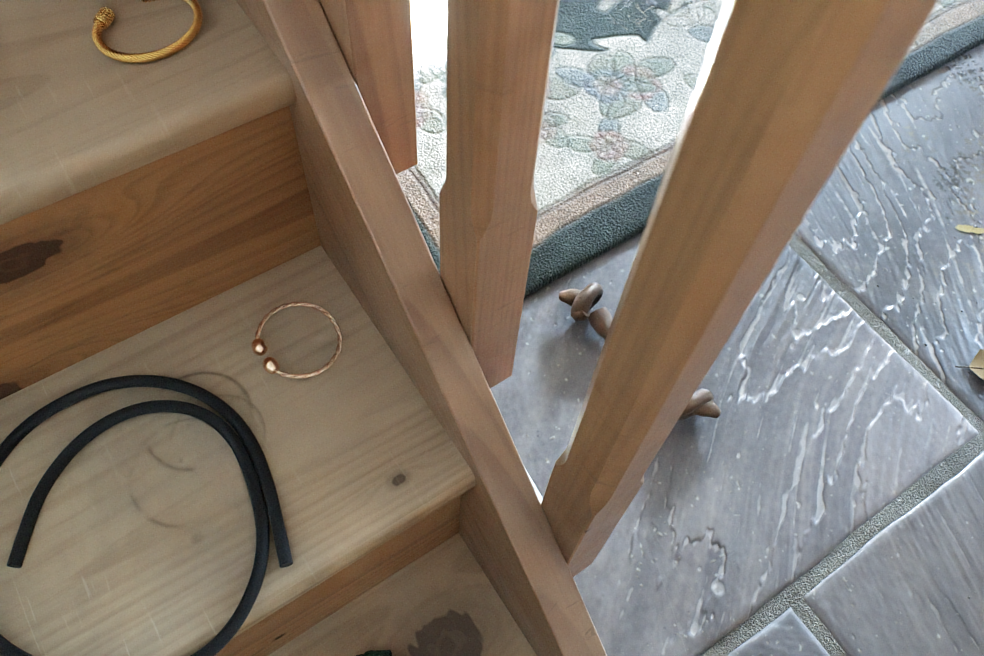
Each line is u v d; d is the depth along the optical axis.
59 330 0.555
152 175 0.500
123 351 0.597
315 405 0.582
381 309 0.570
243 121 0.485
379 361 0.603
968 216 1.204
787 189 0.230
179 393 0.582
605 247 1.133
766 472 0.985
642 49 1.339
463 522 0.688
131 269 0.551
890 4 0.176
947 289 1.136
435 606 0.700
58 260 0.508
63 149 0.445
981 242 1.180
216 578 0.519
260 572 0.513
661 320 0.305
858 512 0.964
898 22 0.186
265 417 0.576
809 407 1.032
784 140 0.213
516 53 0.333
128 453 0.558
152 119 0.459
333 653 0.677
